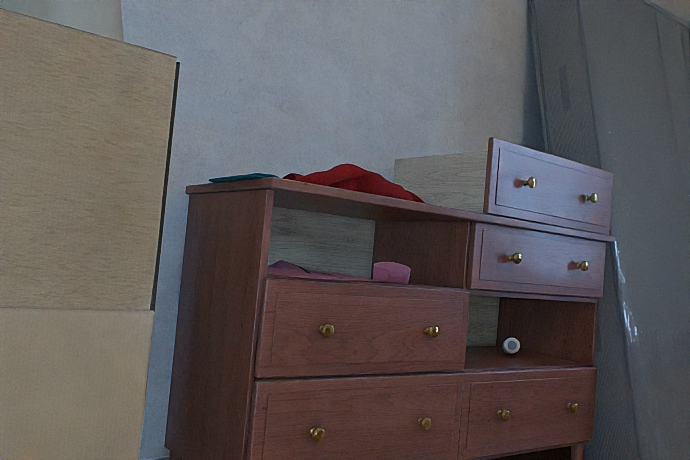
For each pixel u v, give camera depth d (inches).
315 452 60.51
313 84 82.26
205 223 67.35
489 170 73.60
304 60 81.41
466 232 73.77
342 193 61.16
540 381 80.50
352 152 86.09
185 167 72.24
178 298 71.95
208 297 65.11
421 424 67.23
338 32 84.47
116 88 45.30
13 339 41.62
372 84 87.96
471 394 73.08
